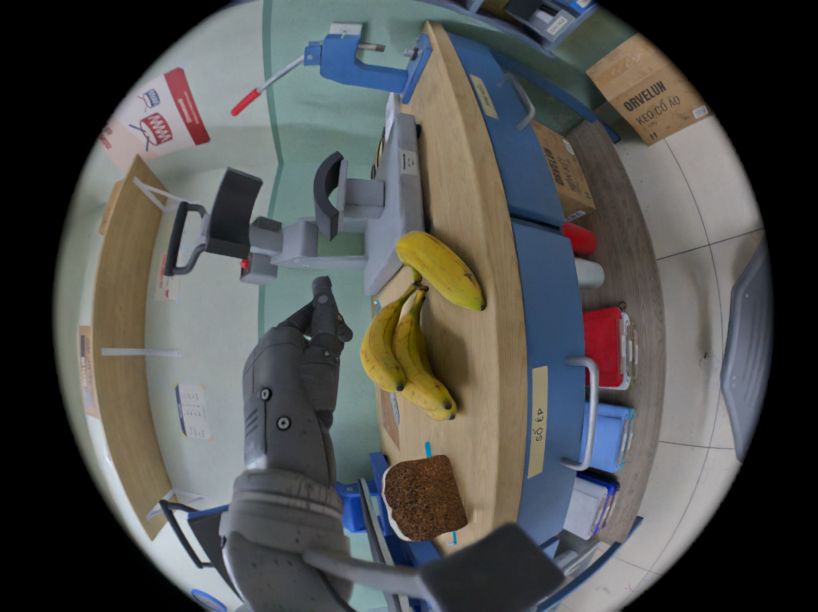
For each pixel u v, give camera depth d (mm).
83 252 370
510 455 190
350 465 775
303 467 92
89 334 275
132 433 375
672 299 465
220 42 184
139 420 439
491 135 239
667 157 367
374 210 404
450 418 234
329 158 348
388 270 438
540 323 221
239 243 365
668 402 449
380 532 324
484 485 199
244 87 390
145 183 439
